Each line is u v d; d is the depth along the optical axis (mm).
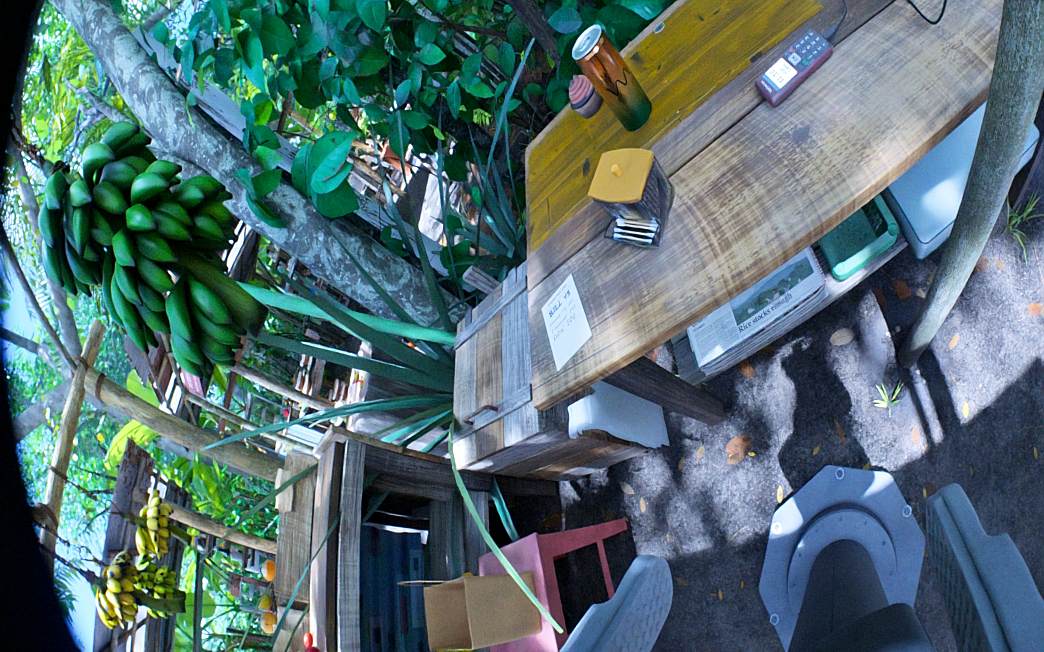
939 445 580
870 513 596
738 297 827
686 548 954
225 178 751
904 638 116
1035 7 83
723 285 366
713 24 512
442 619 693
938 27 251
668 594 104
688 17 561
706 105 466
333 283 1138
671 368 1221
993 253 581
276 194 912
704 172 432
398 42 1335
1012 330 496
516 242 1610
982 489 454
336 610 555
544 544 826
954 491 52
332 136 982
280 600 1478
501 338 953
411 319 1274
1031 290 468
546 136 739
